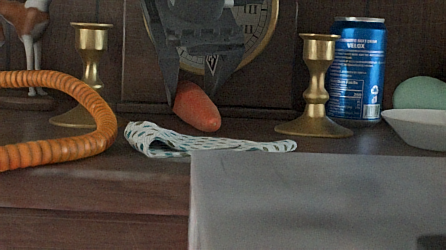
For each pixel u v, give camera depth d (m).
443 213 0.280
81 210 0.476
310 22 0.881
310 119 0.694
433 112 0.705
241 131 0.692
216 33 0.686
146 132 0.534
